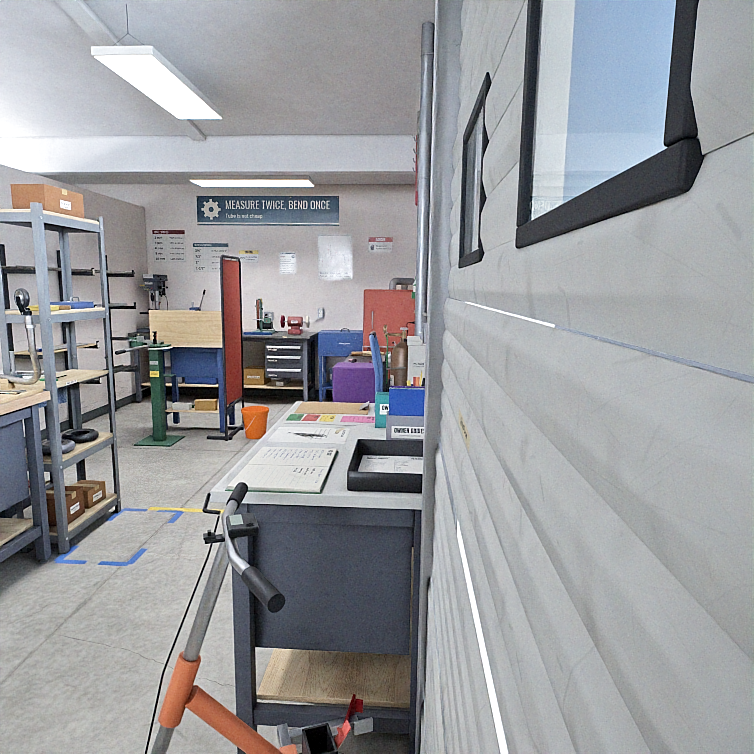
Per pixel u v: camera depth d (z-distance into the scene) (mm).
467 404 833
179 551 3096
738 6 165
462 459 844
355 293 7161
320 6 3178
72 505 3175
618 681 232
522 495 414
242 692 1648
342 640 1658
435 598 1259
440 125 1284
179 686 1146
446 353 1204
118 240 6539
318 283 7171
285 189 7012
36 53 3741
